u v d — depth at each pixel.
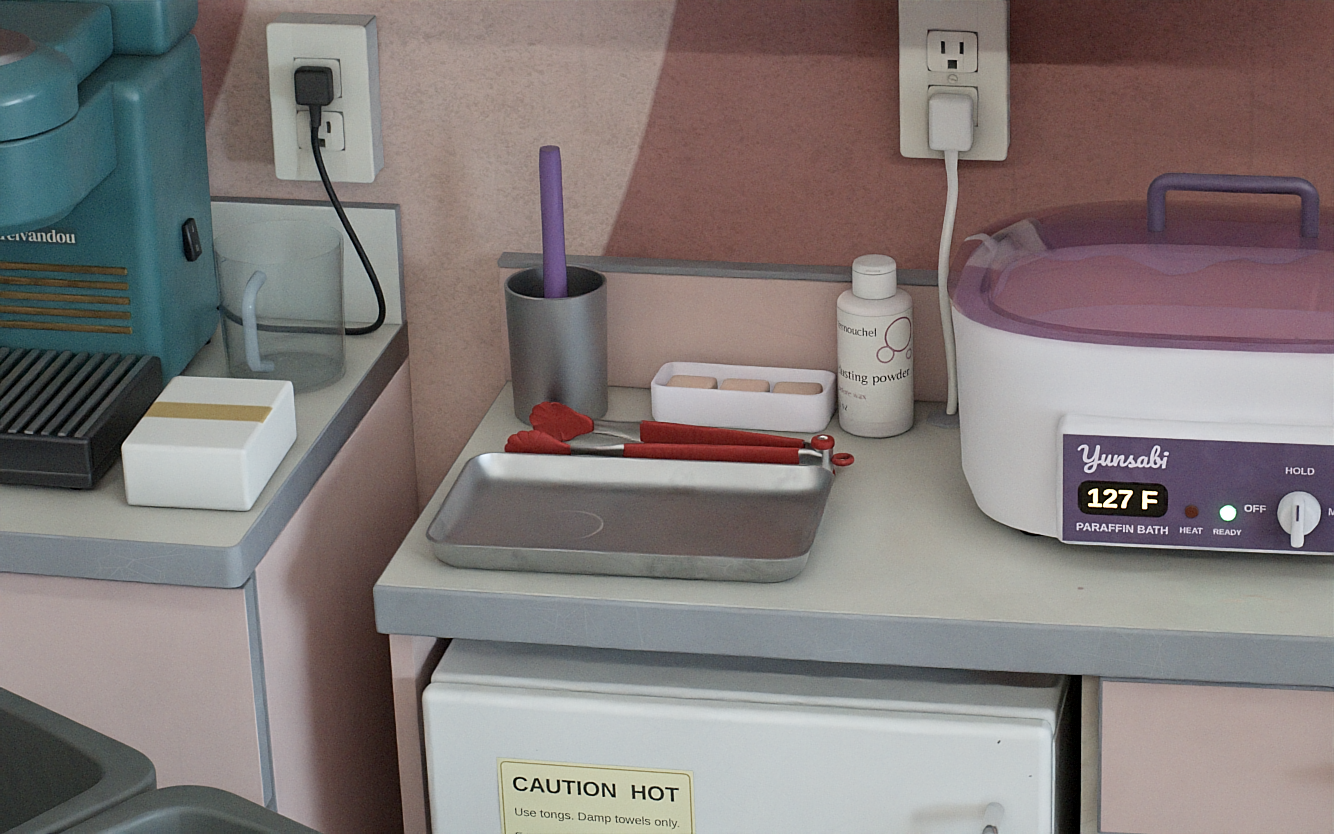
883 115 2.707
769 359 2.758
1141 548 2.509
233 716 2.473
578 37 2.720
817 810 2.472
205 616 2.452
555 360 2.687
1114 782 2.446
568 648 2.547
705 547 2.509
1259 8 2.644
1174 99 2.674
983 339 2.469
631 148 2.741
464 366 2.814
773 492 2.589
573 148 2.747
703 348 2.763
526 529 2.536
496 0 2.720
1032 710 2.459
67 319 2.630
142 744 2.491
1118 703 2.427
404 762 2.534
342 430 2.647
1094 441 2.433
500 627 2.457
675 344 2.765
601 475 2.604
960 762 2.446
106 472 2.533
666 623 2.439
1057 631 2.402
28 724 2.241
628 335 2.768
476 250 2.783
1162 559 2.492
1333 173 2.675
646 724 2.469
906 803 2.461
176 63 2.644
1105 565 2.484
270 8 2.746
